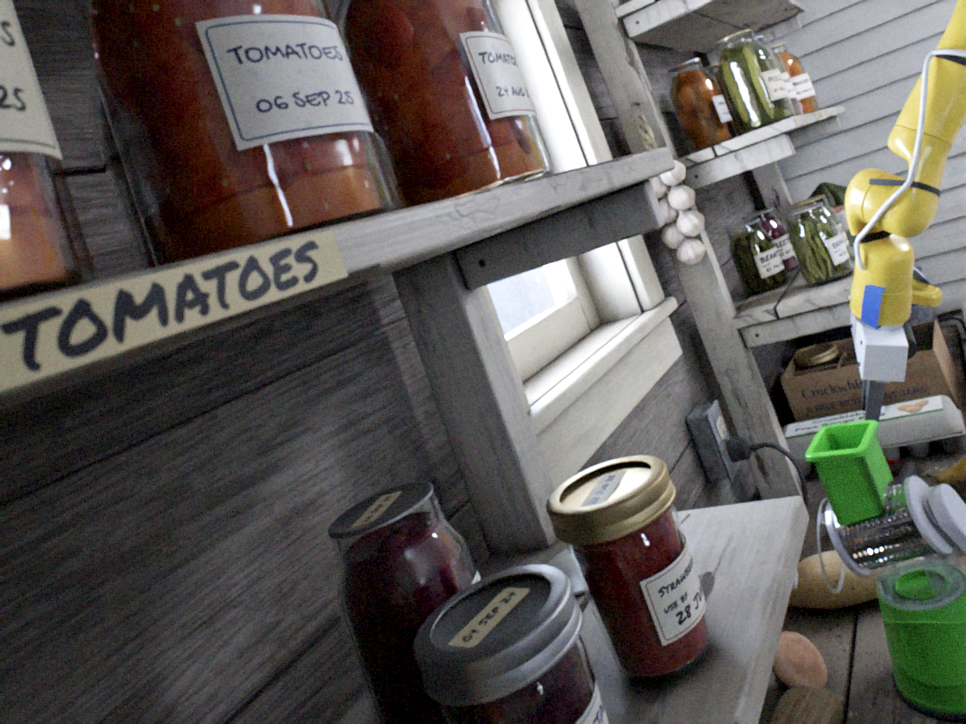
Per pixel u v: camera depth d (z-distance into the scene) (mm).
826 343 1656
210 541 489
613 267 1197
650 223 570
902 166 1937
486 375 640
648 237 1326
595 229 591
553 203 387
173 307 190
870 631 893
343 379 629
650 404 1101
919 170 917
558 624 316
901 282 981
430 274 656
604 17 1300
